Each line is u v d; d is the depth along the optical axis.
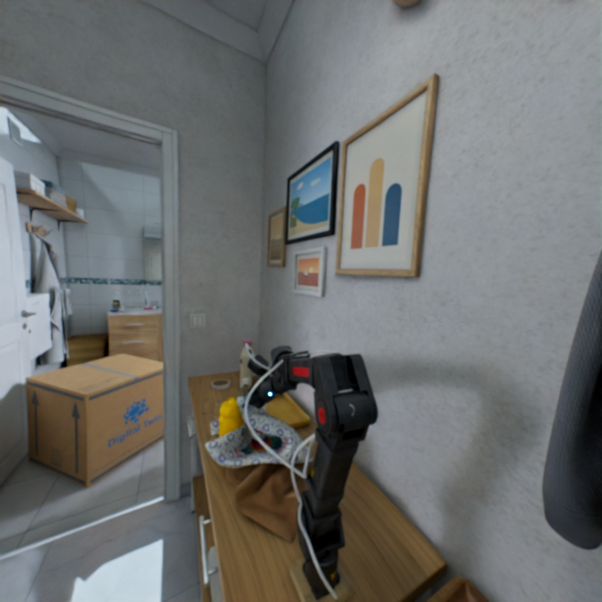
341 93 0.892
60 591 1.166
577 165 0.385
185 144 1.394
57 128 2.596
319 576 0.471
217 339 1.595
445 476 0.570
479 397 0.505
